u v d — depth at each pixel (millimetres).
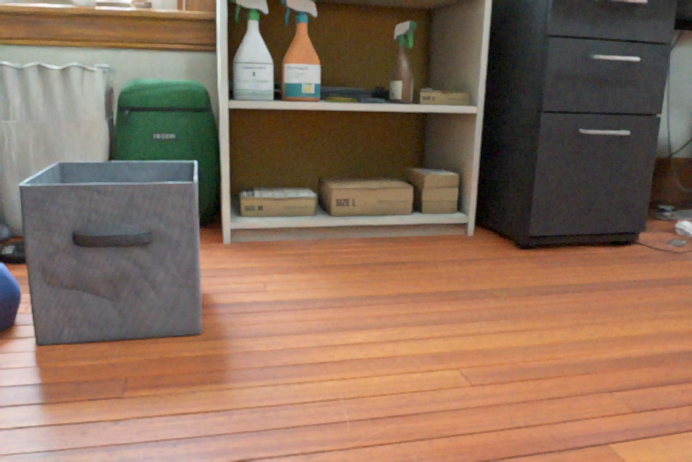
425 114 2057
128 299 960
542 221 1564
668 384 882
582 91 1501
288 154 1977
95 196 910
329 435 730
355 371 898
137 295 963
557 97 1489
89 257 929
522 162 1584
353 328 1058
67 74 1485
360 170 2049
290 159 1983
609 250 1635
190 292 983
